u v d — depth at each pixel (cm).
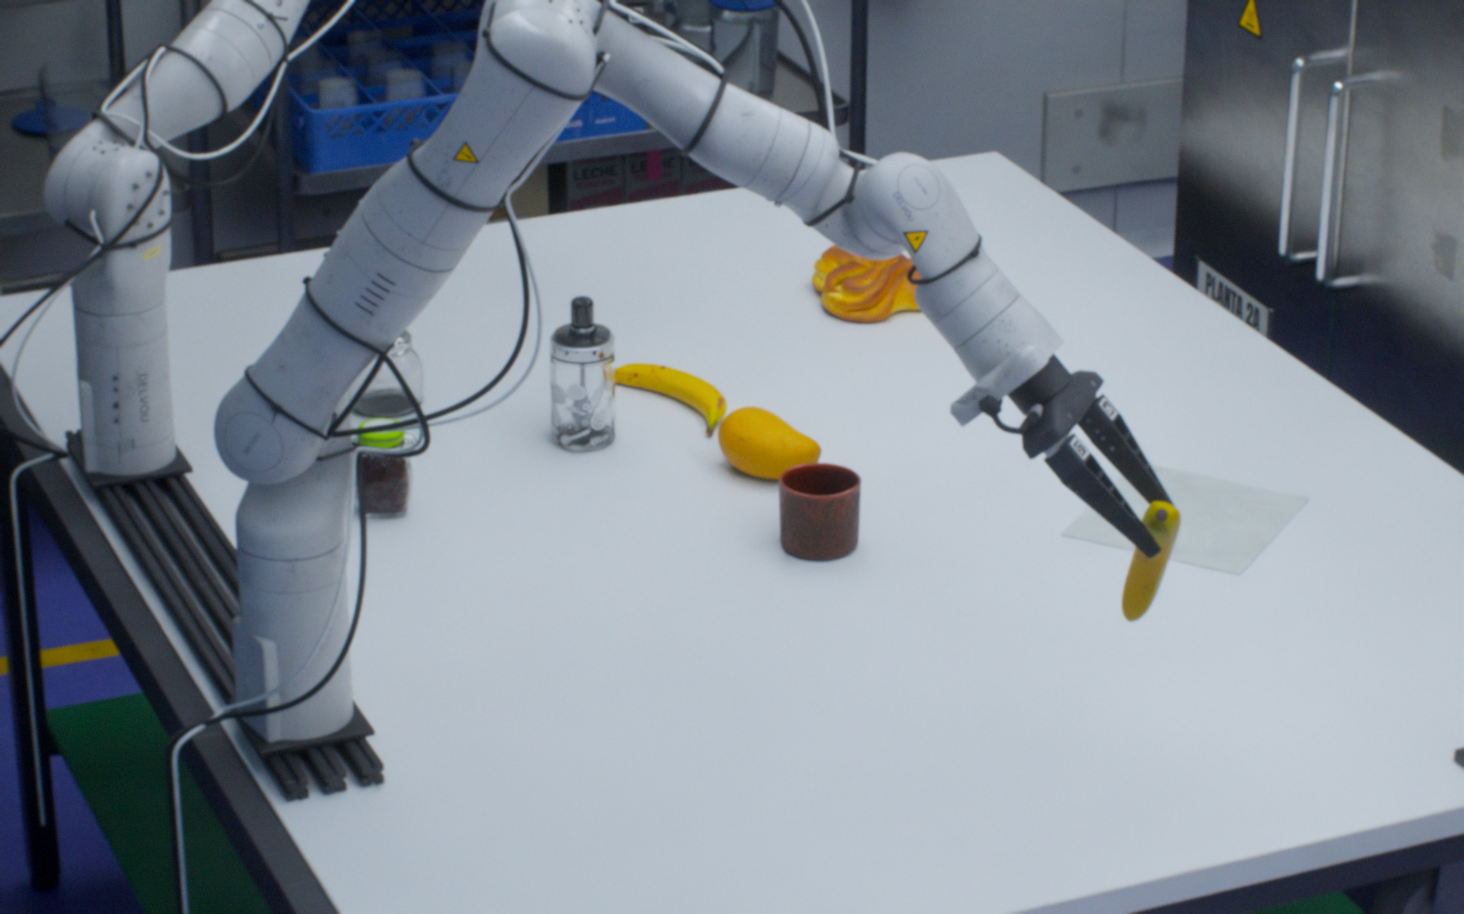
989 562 346.7
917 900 290.6
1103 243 423.9
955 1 596.5
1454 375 386.3
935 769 310.1
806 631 333.3
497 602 338.2
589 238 424.1
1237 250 427.5
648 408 379.3
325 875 293.2
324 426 294.5
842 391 383.7
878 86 597.3
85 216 346.1
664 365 389.8
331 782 304.7
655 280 412.2
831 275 402.8
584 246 421.7
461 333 397.5
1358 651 330.4
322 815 302.0
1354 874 304.2
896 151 603.5
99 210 344.6
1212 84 426.9
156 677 324.6
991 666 327.3
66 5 538.9
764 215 431.4
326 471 303.6
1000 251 421.3
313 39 367.2
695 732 315.7
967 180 443.0
